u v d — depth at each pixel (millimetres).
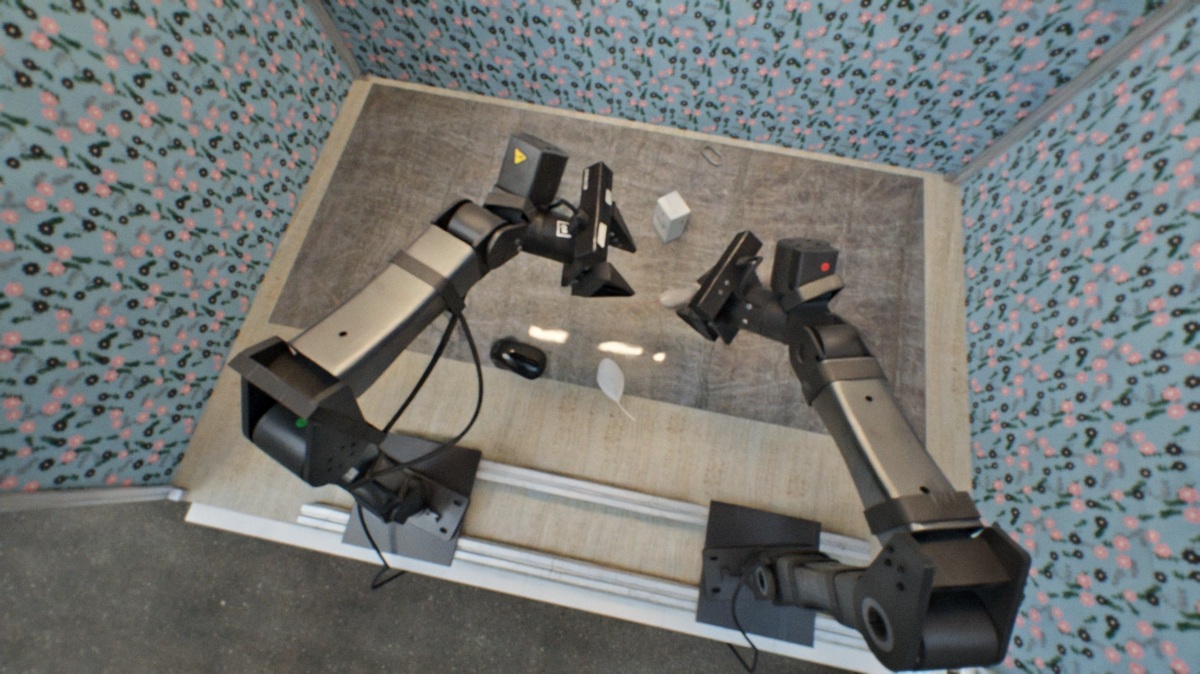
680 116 942
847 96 819
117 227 608
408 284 392
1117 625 530
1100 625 546
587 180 504
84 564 1377
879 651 343
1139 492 534
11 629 1326
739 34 749
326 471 377
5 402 529
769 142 962
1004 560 307
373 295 382
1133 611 517
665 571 728
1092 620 556
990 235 838
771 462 779
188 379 752
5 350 520
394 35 891
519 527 744
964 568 309
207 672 1300
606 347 834
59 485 599
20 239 515
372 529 707
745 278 509
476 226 428
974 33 676
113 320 625
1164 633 487
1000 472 721
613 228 584
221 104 717
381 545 701
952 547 319
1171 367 527
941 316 860
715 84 851
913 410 807
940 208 928
